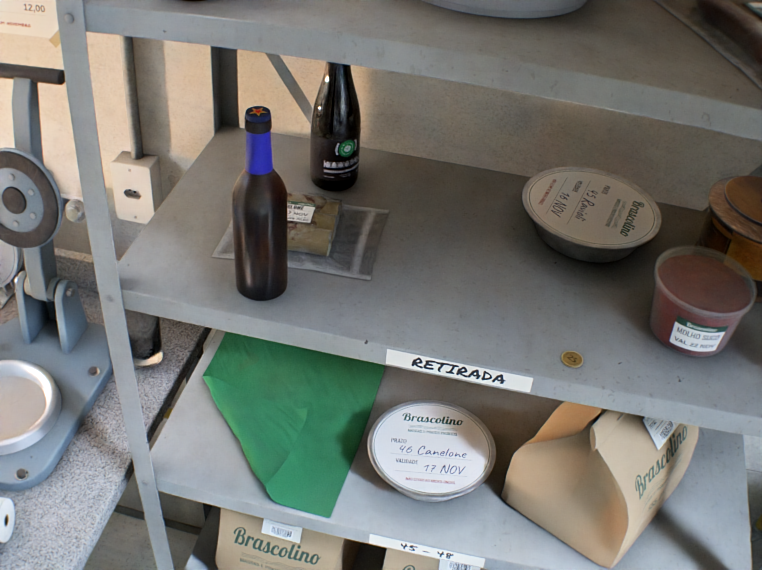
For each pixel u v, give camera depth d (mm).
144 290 1008
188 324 1525
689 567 1148
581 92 727
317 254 1069
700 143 1219
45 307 1460
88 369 1396
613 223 1089
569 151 1282
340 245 1093
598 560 1144
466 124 1296
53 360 1406
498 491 1245
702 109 708
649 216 1107
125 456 1292
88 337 1453
